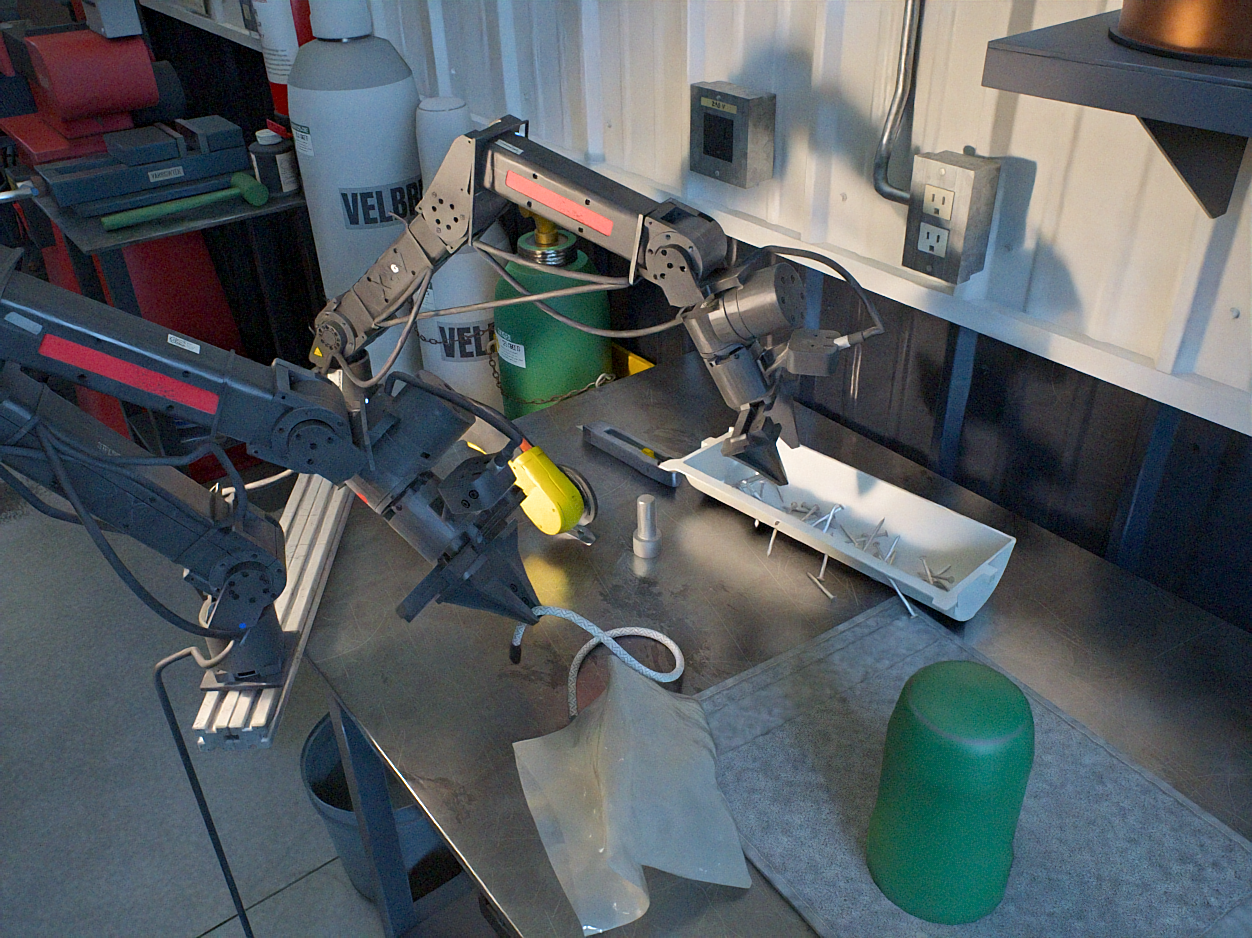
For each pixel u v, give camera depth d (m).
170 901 1.818
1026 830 0.802
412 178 1.888
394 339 2.008
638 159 1.528
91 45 2.300
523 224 1.837
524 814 0.833
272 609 0.912
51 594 2.537
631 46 1.453
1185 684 0.931
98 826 1.956
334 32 1.770
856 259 1.238
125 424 2.789
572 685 0.941
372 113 1.791
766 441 1.023
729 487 1.100
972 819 0.681
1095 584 1.049
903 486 1.205
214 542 0.844
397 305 1.178
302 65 1.785
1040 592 1.041
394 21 1.970
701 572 1.083
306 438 0.808
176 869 1.872
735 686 0.938
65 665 2.325
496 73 1.752
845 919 0.743
